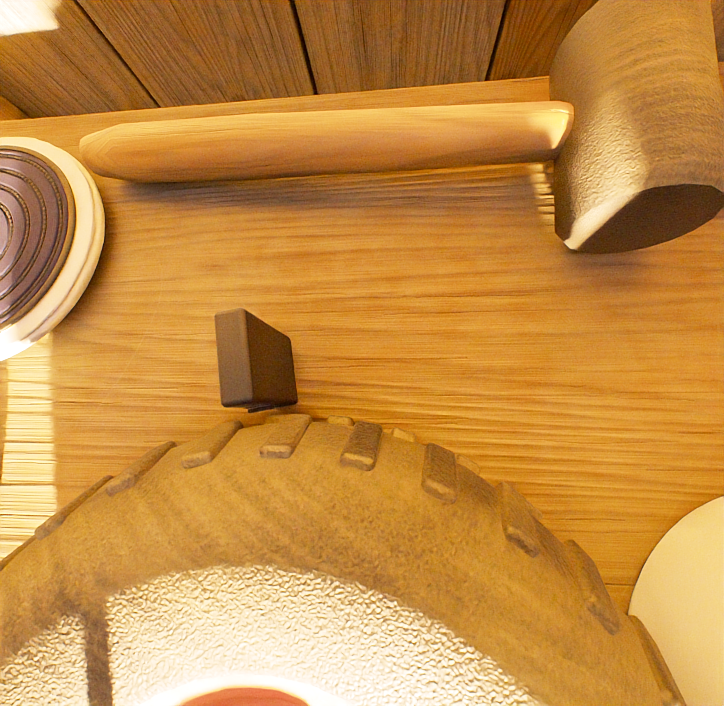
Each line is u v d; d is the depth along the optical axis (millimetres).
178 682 84
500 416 159
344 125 154
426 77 269
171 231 195
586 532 147
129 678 82
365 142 155
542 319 167
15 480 174
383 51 249
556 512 149
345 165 165
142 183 204
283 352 159
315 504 89
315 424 117
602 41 135
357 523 86
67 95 284
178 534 87
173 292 187
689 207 126
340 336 174
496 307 170
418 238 181
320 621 80
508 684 73
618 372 159
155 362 180
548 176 181
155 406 175
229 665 81
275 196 194
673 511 145
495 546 87
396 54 251
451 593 79
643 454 151
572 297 167
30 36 239
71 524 98
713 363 156
